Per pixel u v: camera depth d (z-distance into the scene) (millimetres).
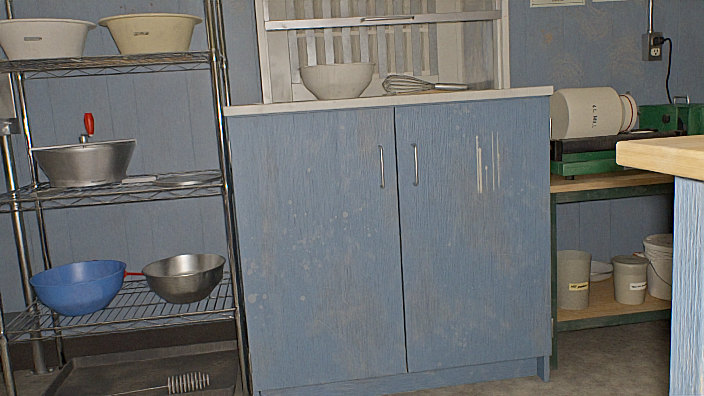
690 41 2359
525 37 2265
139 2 2060
